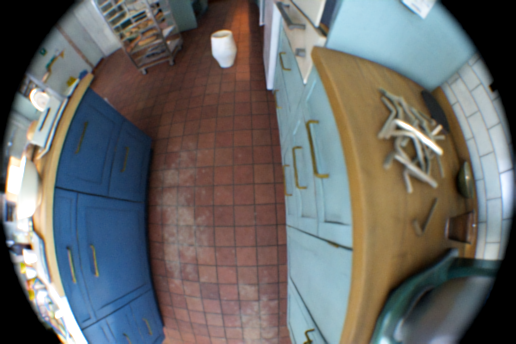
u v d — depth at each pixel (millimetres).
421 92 264
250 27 1610
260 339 856
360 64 268
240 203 1092
